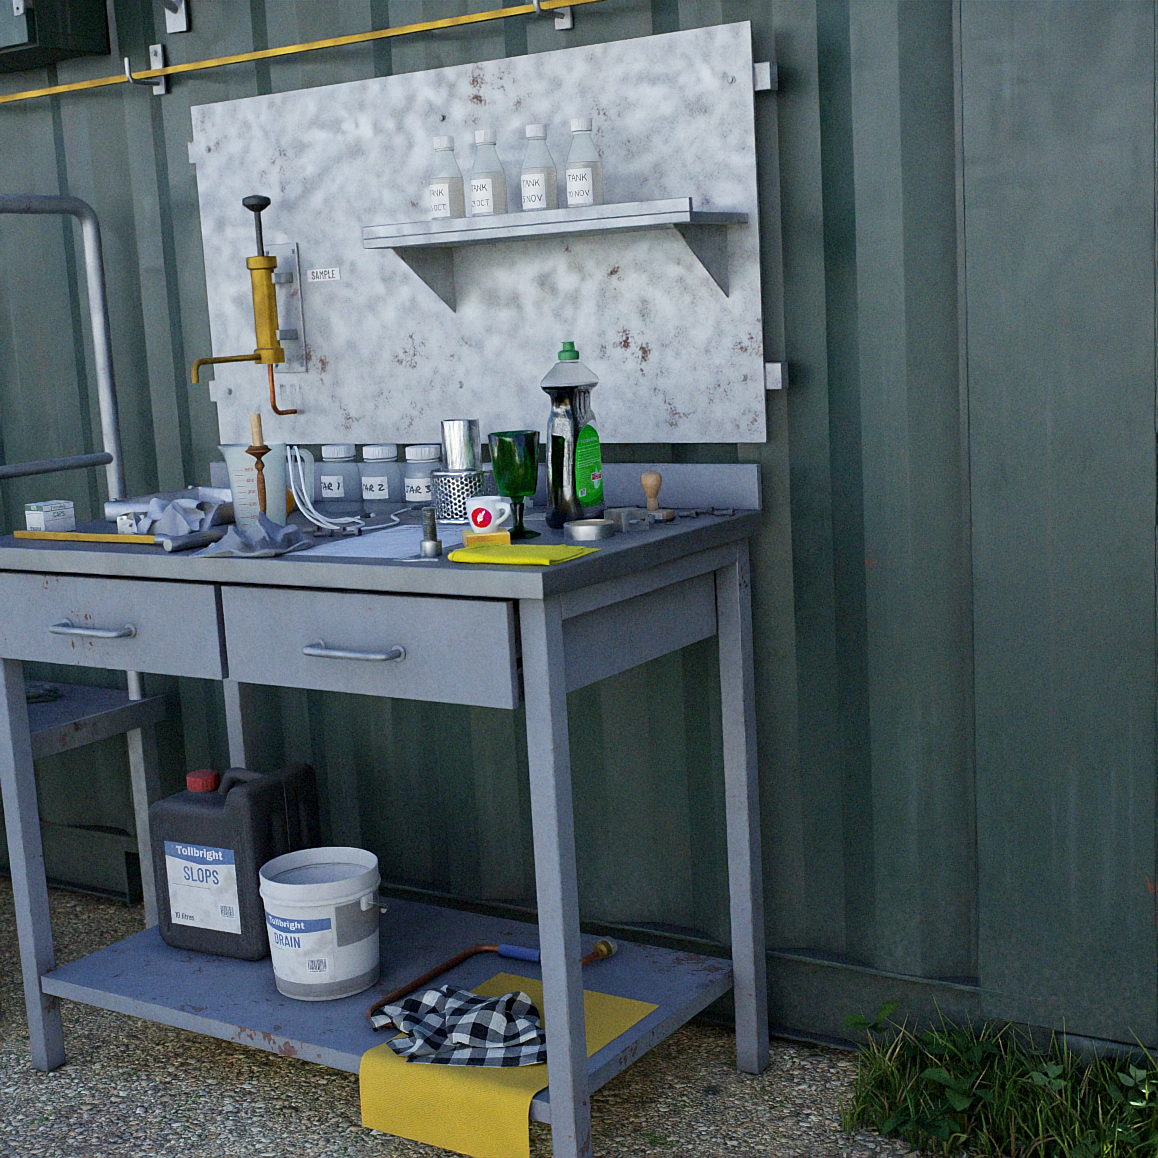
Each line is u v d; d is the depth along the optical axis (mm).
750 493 2606
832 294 2587
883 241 2500
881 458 2556
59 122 3409
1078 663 2441
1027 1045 2627
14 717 2800
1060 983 2536
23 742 2817
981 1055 2535
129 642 2577
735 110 2553
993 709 2523
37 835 2849
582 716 2934
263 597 2409
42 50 3229
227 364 3202
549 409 2823
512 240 2742
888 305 2512
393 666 2298
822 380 2627
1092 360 2361
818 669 2712
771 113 2599
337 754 3262
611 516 2463
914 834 2628
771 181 2615
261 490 2582
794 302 2632
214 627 2472
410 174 2899
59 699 3444
